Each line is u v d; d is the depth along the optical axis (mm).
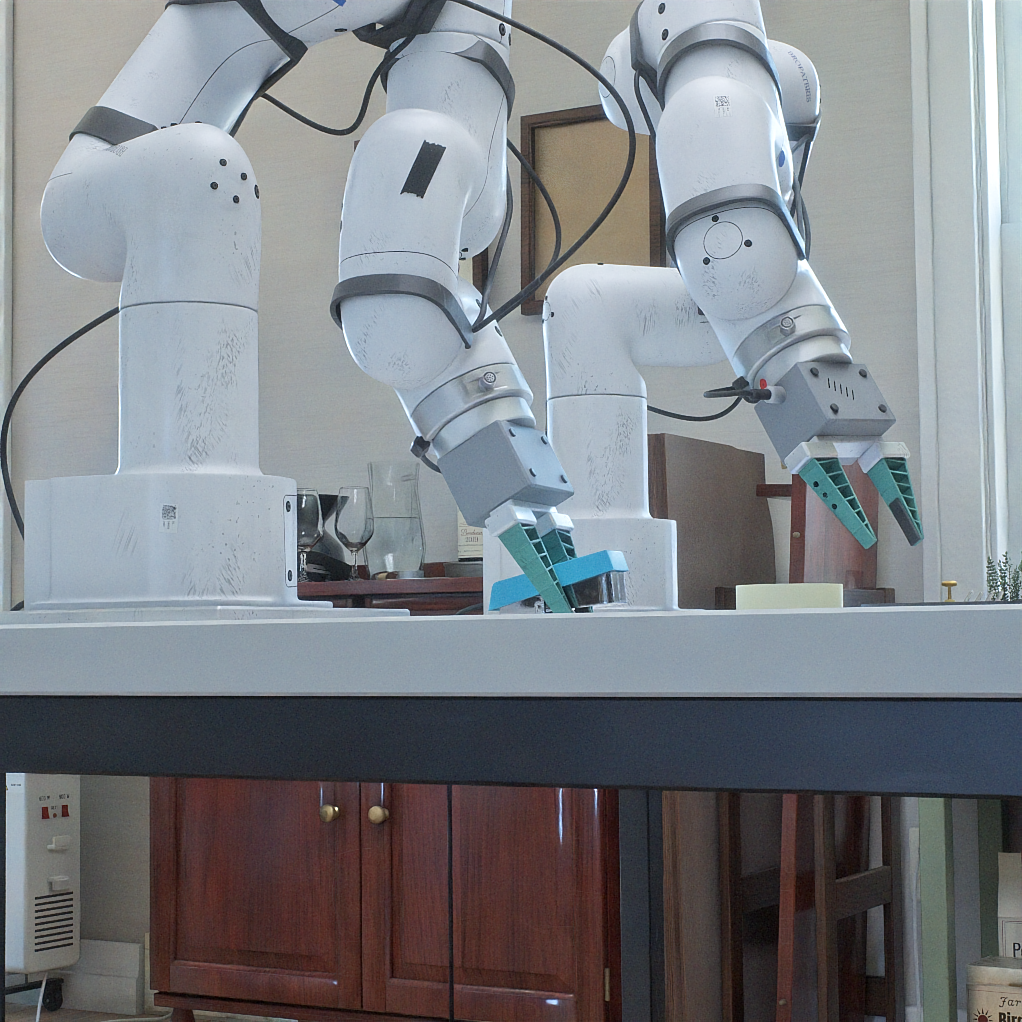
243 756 738
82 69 4137
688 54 1418
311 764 724
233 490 1134
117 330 4057
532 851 2994
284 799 3219
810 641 623
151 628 749
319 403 3805
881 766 621
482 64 1303
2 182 4197
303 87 3860
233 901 3259
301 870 3196
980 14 3214
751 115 1344
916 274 3217
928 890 2828
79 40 4145
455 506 3647
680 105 1358
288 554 1167
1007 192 3290
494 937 3019
